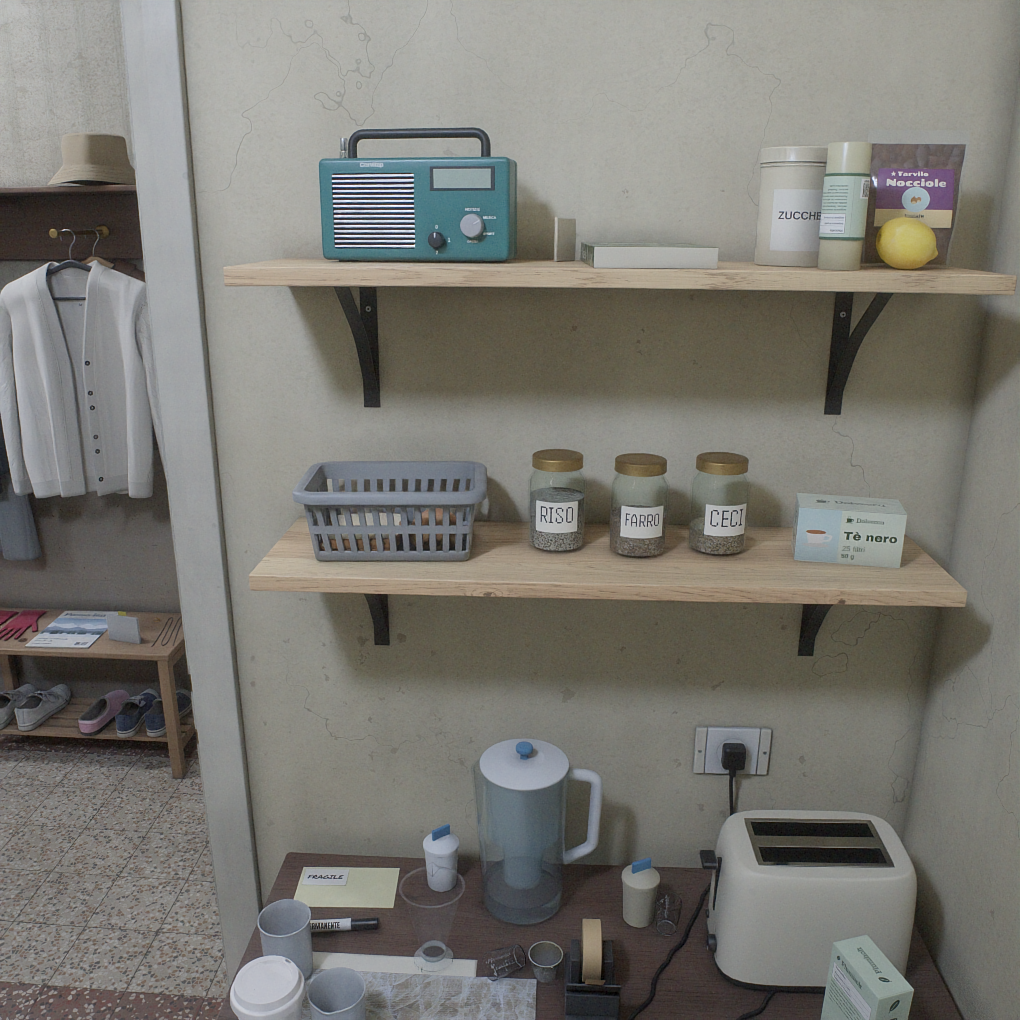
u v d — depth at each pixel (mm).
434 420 1332
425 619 1427
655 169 1213
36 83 2672
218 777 1513
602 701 1454
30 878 2521
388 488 1307
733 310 1263
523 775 1305
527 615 1416
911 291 1014
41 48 2641
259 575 1160
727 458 1221
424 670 1454
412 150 1222
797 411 1300
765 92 1177
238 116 1220
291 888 1439
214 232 1267
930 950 1371
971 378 1273
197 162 1240
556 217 1238
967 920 1252
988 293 1010
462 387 1315
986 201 1202
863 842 1255
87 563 3133
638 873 1347
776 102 1180
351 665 1458
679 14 1155
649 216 1232
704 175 1212
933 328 1255
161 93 1198
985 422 1244
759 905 1201
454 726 1481
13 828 2731
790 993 1240
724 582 1143
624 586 1138
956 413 1288
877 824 1294
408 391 1321
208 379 1325
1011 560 1164
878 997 1047
